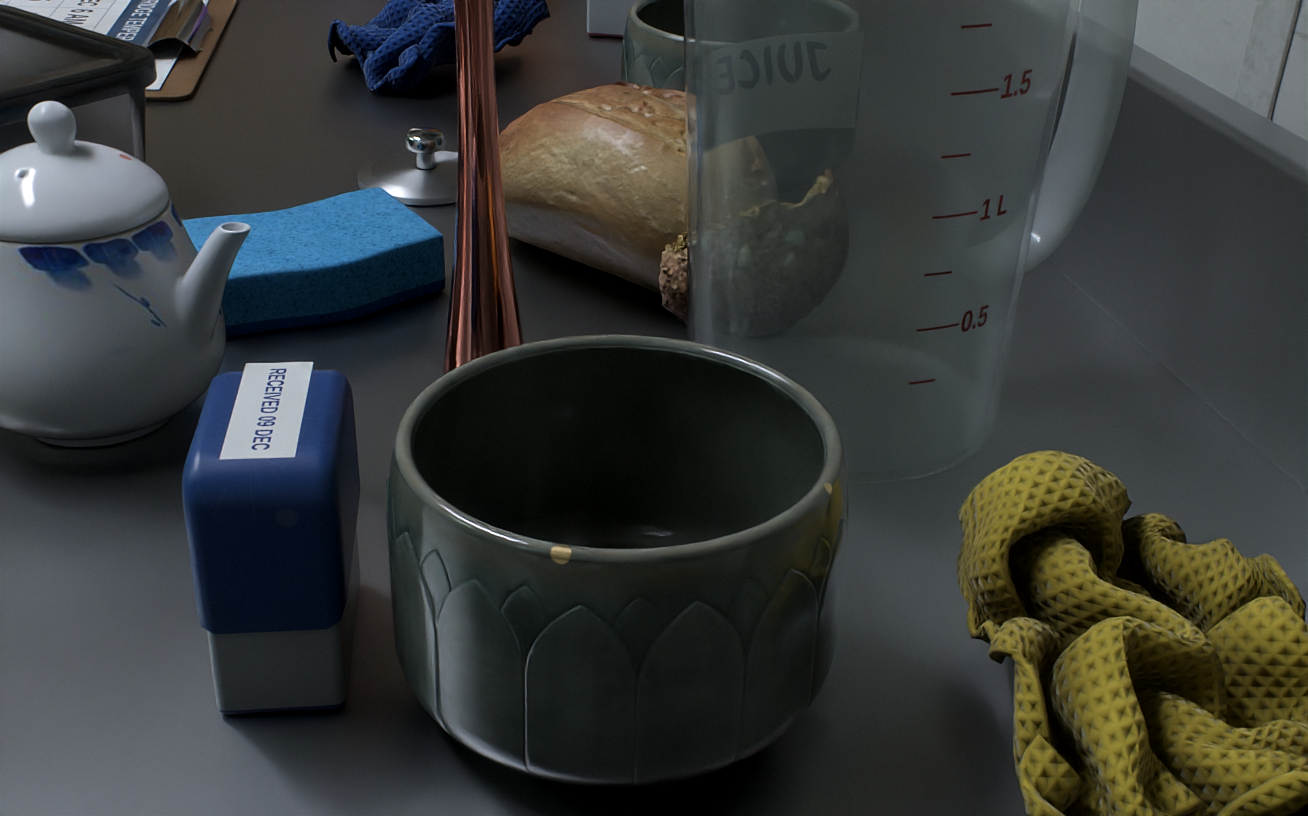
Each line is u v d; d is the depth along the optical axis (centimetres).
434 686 38.2
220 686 40.8
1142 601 41.0
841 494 38.1
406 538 37.2
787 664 37.6
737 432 44.5
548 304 64.8
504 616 35.5
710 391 44.3
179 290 51.3
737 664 36.4
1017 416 57.2
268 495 38.1
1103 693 38.0
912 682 43.4
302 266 60.9
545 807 38.7
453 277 51.3
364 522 49.8
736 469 45.0
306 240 63.1
